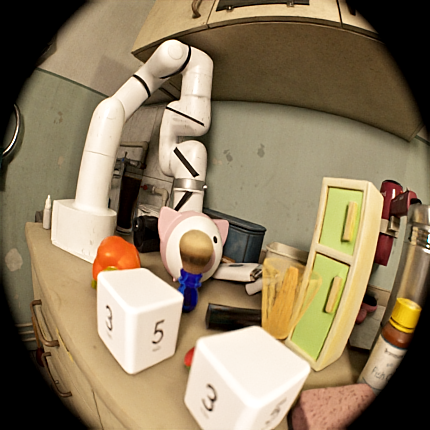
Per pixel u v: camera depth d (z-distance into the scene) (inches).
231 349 5.00
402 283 6.63
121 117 14.22
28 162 25.02
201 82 17.62
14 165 21.95
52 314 7.07
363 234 7.21
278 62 16.85
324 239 9.29
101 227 13.96
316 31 10.68
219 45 16.78
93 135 13.13
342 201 8.54
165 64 15.58
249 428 3.27
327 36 10.58
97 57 32.01
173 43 15.00
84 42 27.40
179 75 24.49
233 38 15.23
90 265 12.49
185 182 18.85
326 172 22.50
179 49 15.40
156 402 4.92
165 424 4.15
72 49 25.64
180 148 19.00
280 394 3.59
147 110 37.92
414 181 15.82
